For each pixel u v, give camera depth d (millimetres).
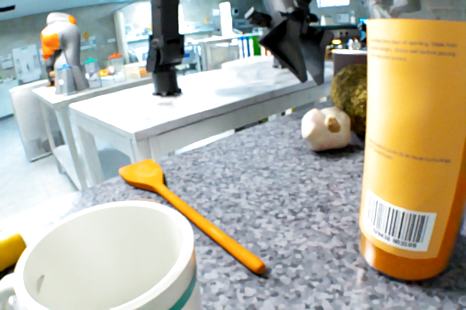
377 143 167
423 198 151
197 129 542
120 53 8196
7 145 4040
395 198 162
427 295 161
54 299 124
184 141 530
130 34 8328
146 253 159
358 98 390
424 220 154
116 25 7938
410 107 141
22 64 6680
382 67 150
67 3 6363
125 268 161
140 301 90
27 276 107
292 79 757
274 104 660
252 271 210
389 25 137
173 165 402
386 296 169
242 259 212
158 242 153
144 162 395
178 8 641
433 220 152
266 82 746
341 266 202
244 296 188
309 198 293
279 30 389
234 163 389
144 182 340
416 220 157
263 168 367
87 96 1606
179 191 334
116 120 546
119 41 8013
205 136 557
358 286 182
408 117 143
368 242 193
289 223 259
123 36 7780
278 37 406
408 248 165
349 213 261
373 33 151
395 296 167
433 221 153
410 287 171
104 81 2025
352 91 404
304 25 403
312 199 290
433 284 168
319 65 413
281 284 195
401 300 163
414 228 159
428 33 122
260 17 377
